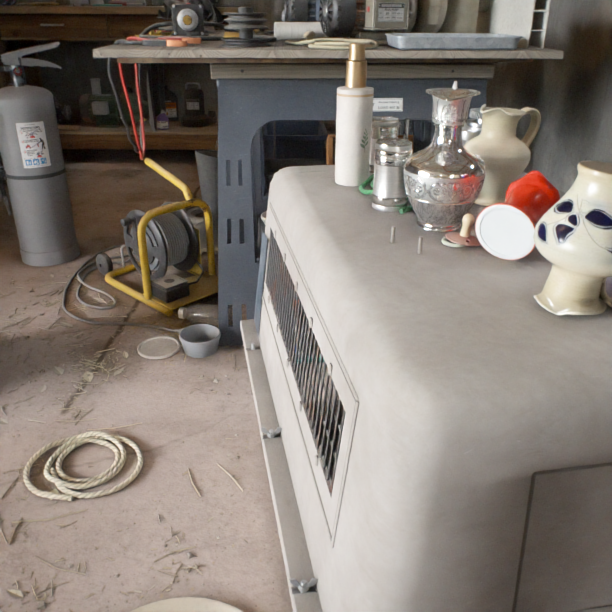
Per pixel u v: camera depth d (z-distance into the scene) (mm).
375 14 1611
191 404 1512
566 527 517
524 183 714
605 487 509
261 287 1154
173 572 1067
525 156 844
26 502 1213
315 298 730
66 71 3949
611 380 486
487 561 506
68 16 3324
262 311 1151
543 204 698
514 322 564
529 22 1512
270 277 1081
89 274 2226
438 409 460
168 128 3688
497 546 502
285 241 929
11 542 1124
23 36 3366
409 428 464
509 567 513
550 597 543
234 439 1392
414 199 772
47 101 2110
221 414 1476
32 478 1275
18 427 1426
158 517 1178
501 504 487
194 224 2551
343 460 595
